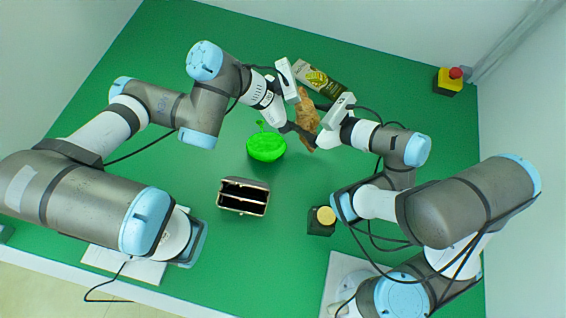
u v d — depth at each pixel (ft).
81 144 1.212
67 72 2.693
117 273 2.151
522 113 2.575
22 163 1.043
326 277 2.324
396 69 3.382
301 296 2.281
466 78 3.349
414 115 3.126
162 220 1.154
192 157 2.687
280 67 1.905
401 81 3.312
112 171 2.562
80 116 2.757
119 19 3.169
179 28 3.339
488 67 3.183
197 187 2.572
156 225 1.109
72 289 4.706
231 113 2.925
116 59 3.074
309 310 2.245
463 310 2.347
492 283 2.375
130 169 2.585
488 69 3.175
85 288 4.729
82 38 2.752
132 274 2.194
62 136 2.656
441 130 3.076
